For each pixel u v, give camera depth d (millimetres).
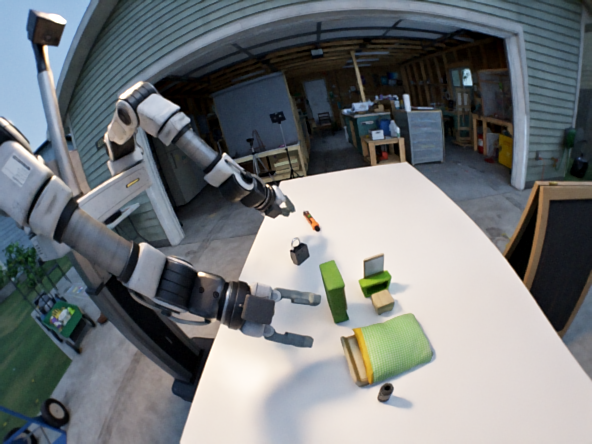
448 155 3402
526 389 110
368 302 413
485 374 177
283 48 3051
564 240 318
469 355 224
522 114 1302
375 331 312
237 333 414
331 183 1034
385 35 2649
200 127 5997
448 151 3618
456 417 145
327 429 206
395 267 475
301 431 210
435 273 416
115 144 468
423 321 328
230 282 272
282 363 335
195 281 257
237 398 277
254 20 1328
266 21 1335
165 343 722
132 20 1188
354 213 740
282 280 537
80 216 146
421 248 501
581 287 284
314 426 215
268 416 242
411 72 6536
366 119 3625
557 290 353
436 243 497
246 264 629
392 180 912
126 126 369
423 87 6128
